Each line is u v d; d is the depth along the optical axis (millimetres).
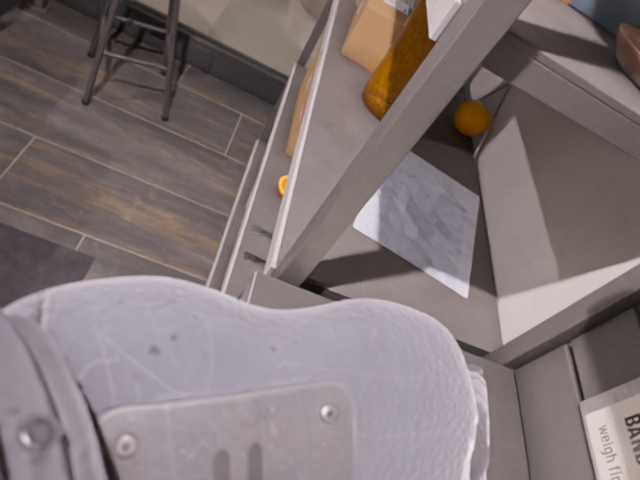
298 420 74
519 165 899
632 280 538
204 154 1928
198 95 2119
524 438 620
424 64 387
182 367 69
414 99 389
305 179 750
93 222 1532
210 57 2174
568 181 758
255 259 1096
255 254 1110
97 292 73
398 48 874
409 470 85
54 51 1881
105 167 1675
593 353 569
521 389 652
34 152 1579
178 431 66
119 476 62
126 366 66
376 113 946
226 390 71
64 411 53
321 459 76
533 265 759
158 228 1630
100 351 66
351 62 1042
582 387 565
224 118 2109
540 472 572
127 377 66
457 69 366
